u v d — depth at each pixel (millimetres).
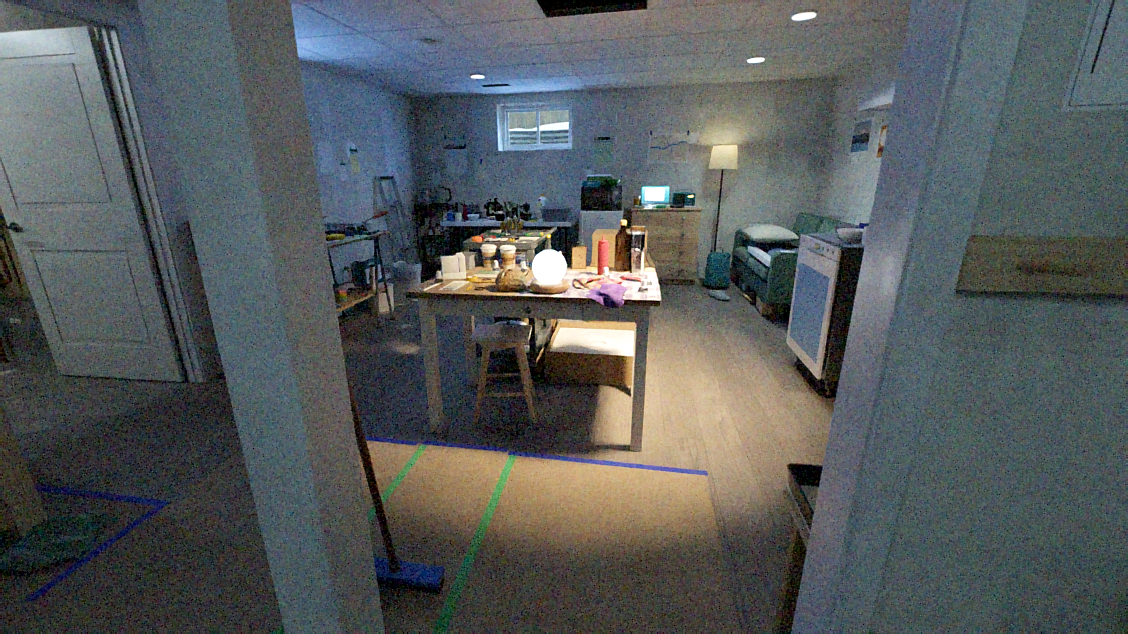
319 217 956
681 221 5224
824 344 2616
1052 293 621
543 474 2081
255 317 881
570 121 5723
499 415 2597
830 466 844
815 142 5111
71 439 2436
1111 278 587
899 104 672
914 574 777
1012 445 687
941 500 731
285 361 898
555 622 1397
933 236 616
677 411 2604
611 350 3073
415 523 1804
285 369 904
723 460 2159
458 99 5702
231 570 1603
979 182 589
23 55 2569
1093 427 659
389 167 5307
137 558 1662
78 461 2244
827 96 4966
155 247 2844
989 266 609
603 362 2905
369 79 4588
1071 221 594
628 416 2561
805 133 5104
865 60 4165
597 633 1361
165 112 793
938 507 735
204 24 735
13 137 2734
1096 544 705
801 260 2989
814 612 885
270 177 823
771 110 5102
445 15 2776
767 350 3450
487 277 2426
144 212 2785
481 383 2467
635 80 4893
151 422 2591
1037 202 595
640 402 2162
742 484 1993
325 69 4122
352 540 1125
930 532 750
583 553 1647
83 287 2974
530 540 1710
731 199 5441
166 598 1501
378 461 2198
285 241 865
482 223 5331
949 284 629
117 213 2770
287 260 872
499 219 5389
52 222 2862
